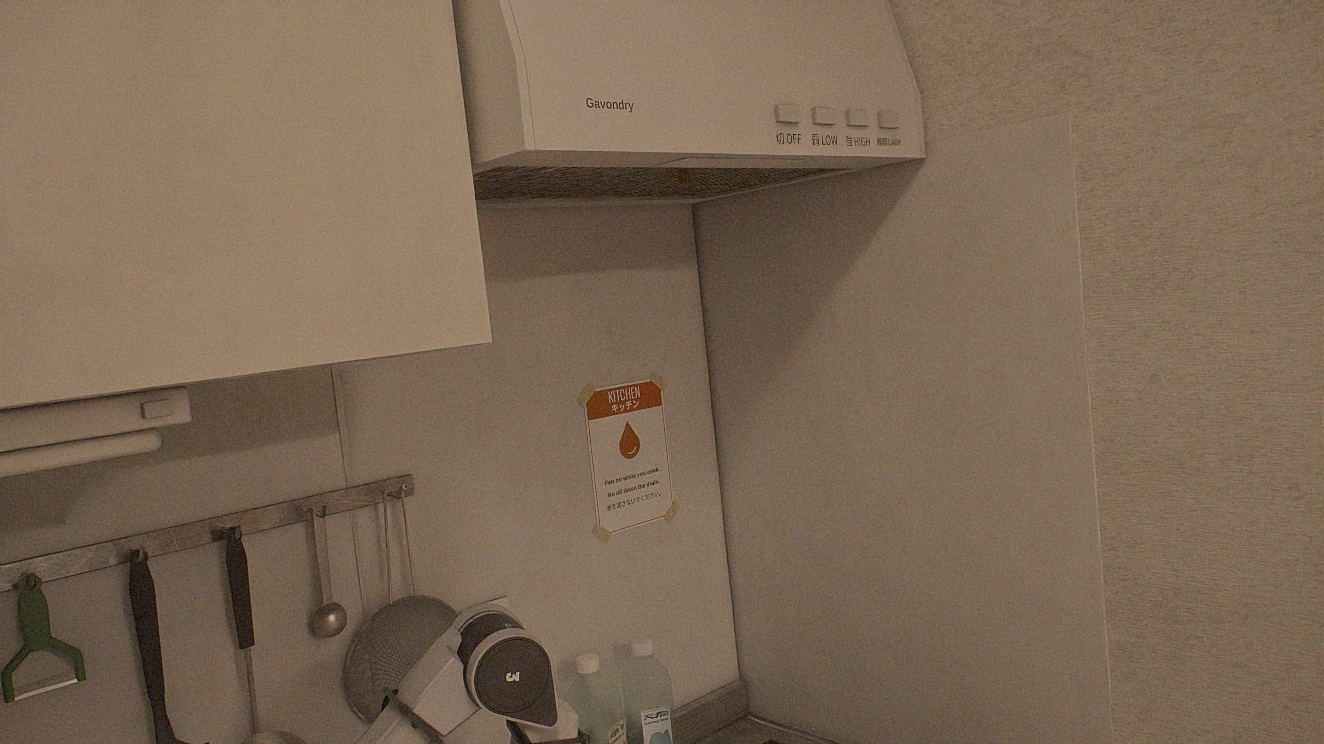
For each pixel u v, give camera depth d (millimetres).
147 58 696
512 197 1218
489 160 864
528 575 1318
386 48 817
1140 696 1116
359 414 1162
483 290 877
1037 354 1146
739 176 1258
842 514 1391
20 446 674
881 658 1373
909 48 1223
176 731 1026
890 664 1363
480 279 875
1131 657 1117
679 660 1499
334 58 787
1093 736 1157
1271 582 1000
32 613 911
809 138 1065
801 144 1056
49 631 921
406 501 1201
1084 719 1163
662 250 1483
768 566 1511
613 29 898
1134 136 1041
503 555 1293
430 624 1221
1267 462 988
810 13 1105
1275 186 952
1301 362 955
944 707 1306
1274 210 955
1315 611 974
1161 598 1084
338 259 788
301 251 768
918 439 1281
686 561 1511
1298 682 994
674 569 1494
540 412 1334
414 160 833
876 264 1293
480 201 1209
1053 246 1115
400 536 1196
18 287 644
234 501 1067
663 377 1482
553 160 902
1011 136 1134
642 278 1456
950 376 1234
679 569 1501
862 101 1128
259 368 746
